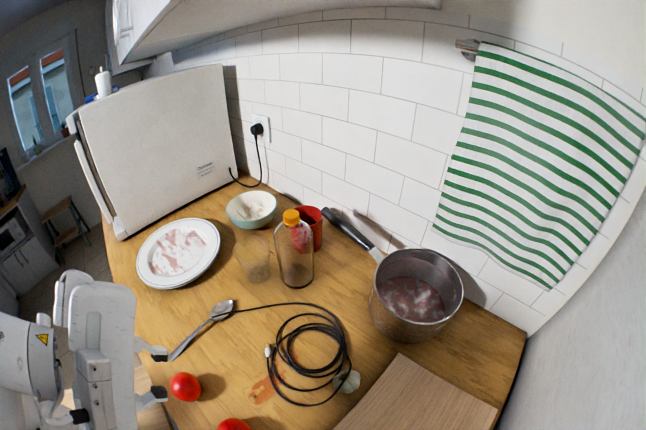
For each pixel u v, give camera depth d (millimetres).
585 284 264
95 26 1103
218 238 617
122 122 483
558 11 141
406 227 538
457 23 262
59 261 1528
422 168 444
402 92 395
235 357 398
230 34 617
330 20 401
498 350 382
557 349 256
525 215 276
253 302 502
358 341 435
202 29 463
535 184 250
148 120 543
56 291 121
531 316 380
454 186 343
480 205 327
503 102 238
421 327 369
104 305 157
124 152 524
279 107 636
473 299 484
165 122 588
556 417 142
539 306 359
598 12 87
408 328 381
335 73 467
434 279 511
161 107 556
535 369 289
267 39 535
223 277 551
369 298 495
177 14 244
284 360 395
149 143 576
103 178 497
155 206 671
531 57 184
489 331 422
